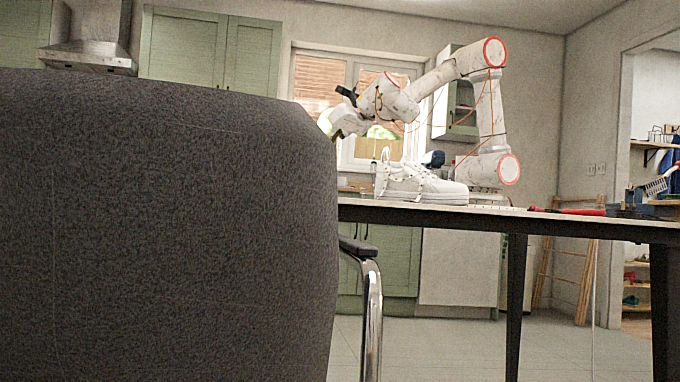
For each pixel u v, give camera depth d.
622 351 2.851
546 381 2.205
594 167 3.712
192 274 0.459
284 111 0.489
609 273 3.473
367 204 0.965
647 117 4.339
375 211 1.044
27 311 0.441
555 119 4.195
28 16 3.251
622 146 3.495
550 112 4.189
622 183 3.489
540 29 4.127
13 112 0.424
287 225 0.483
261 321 0.486
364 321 0.527
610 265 3.475
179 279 0.456
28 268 0.436
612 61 3.615
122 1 3.433
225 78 3.440
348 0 3.828
